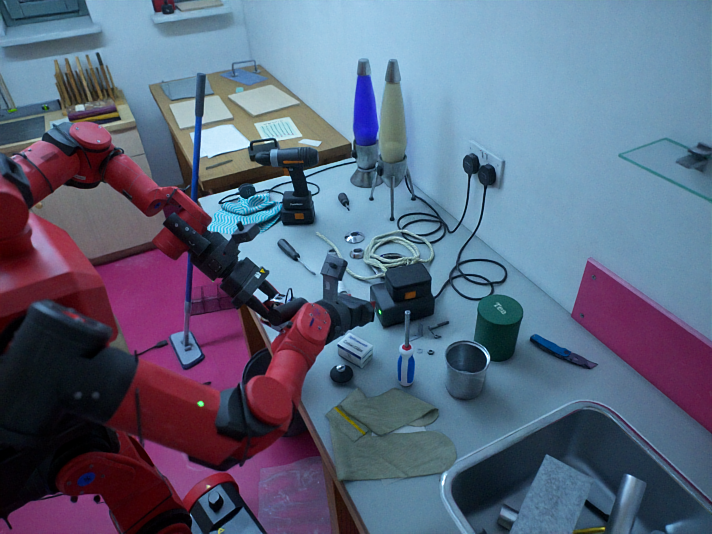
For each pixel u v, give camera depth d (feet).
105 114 8.519
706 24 2.715
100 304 2.509
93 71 8.711
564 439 3.732
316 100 8.112
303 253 5.120
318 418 3.629
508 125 4.322
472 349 3.737
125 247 9.851
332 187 6.095
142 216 9.668
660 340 3.552
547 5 3.591
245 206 5.589
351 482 3.254
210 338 8.329
